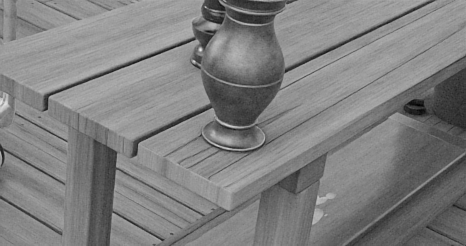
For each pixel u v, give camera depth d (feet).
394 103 4.671
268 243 4.519
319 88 4.615
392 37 5.295
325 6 5.595
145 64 4.616
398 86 4.742
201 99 4.364
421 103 8.005
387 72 4.875
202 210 7.513
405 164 7.072
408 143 7.366
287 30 5.208
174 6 5.314
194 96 4.382
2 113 6.679
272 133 4.161
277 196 4.393
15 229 7.010
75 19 10.499
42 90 4.253
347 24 5.387
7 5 6.417
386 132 7.482
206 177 3.780
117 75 4.475
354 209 6.447
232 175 3.813
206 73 3.855
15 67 4.418
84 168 5.179
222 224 6.101
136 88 4.382
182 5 5.341
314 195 4.462
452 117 7.864
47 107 4.285
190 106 4.290
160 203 7.531
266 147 4.046
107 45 4.754
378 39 5.247
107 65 4.555
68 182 5.300
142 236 7.113
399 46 5.194
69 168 5.257
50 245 6.890
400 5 5.753
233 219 6.165
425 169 7.043
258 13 3.686
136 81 4.444
